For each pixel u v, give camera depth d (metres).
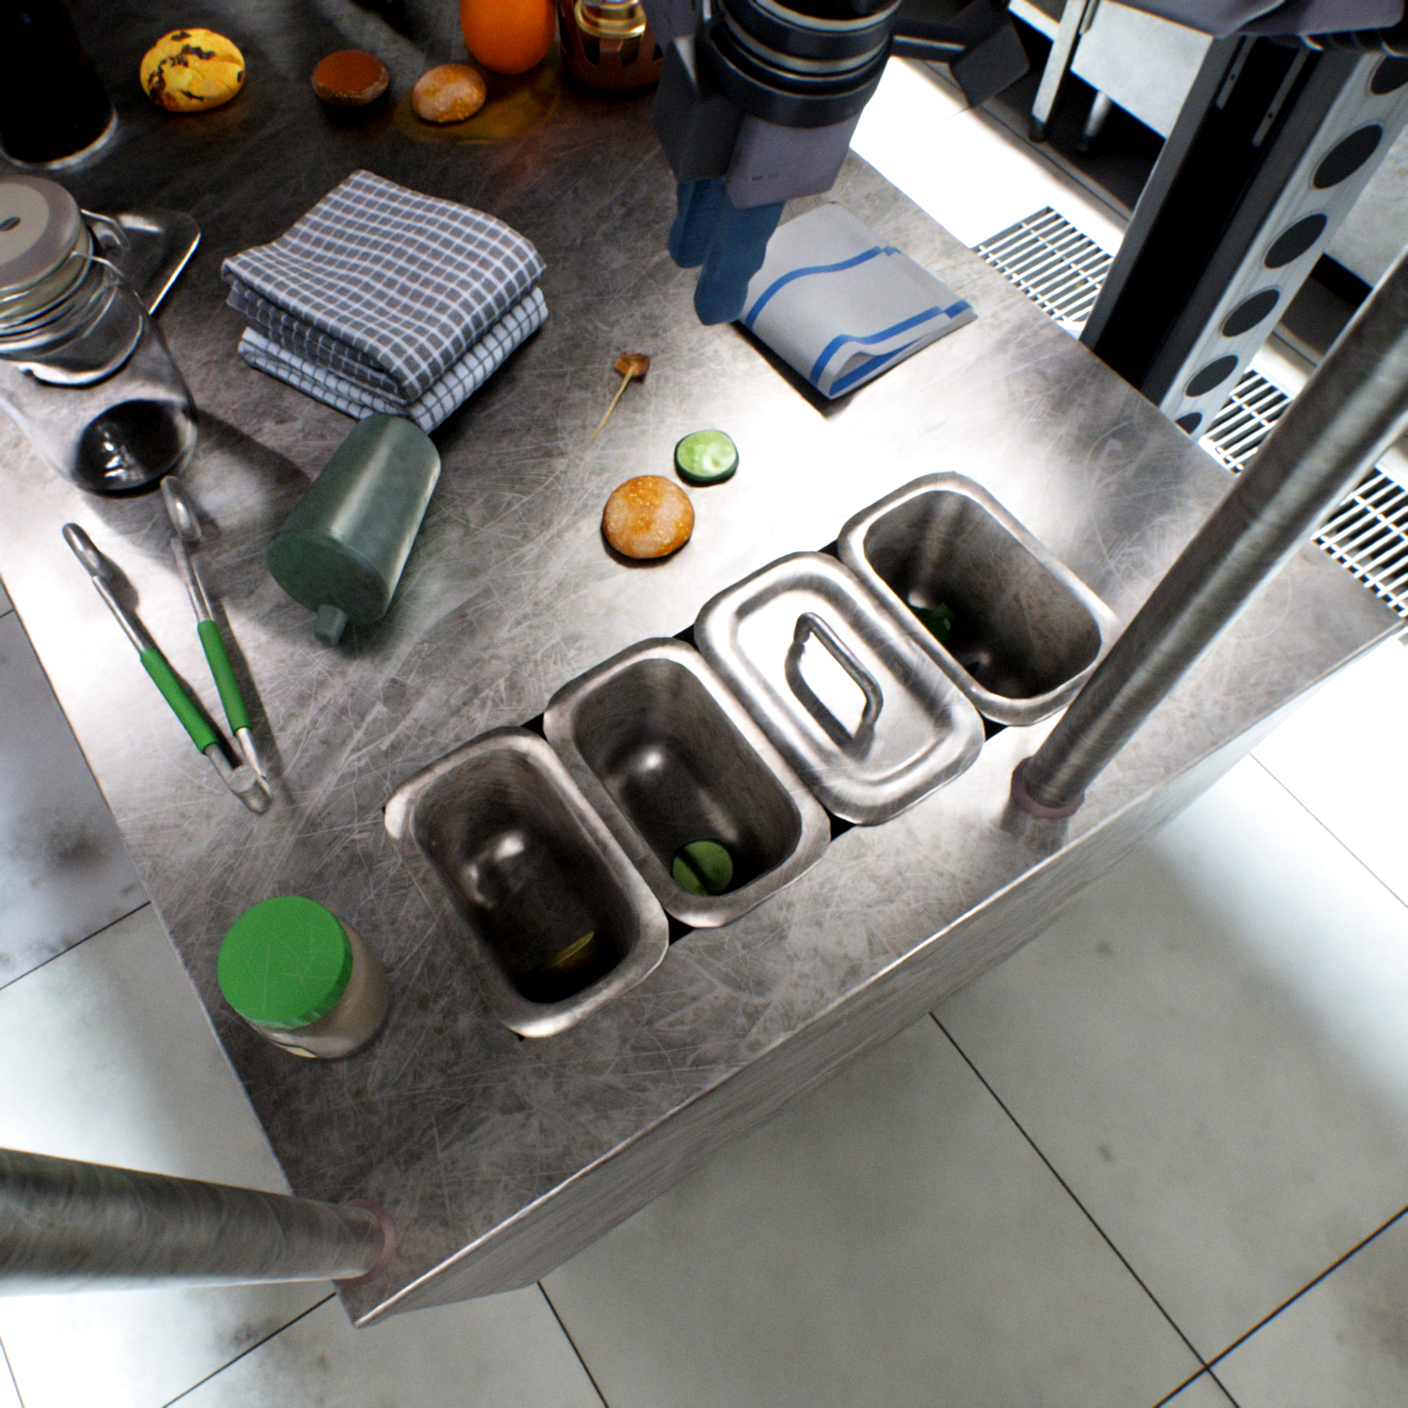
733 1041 0.550
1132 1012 1.363
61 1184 0.245
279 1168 0.542
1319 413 0.324
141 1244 0.278
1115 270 1.227
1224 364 1.204
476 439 0.724
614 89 0.848
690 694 0.650
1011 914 0.740
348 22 0.921
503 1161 0.535
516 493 0.703
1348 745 1.485
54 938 1.514
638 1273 1.283
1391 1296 1.215
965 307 0.732
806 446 0.701
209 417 0.751
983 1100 1.333
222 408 0.753
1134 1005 1.366
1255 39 0.957
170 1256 0.296
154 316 0.795
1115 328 1.258
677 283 0.768
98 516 0.722
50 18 0.797
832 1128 1.333
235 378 0.764
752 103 0.372
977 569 0.697
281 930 0.501
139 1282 0.291
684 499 0.674
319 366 0.724
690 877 0.672
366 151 0.852
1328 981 1.360
